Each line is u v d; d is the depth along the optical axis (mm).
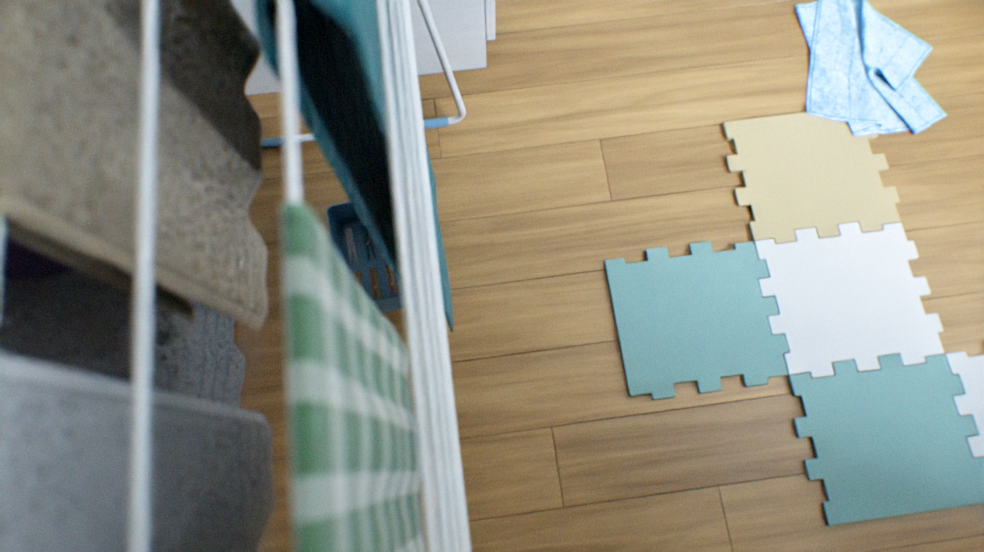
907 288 1186
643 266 1198
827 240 1213
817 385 1136
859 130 1274
